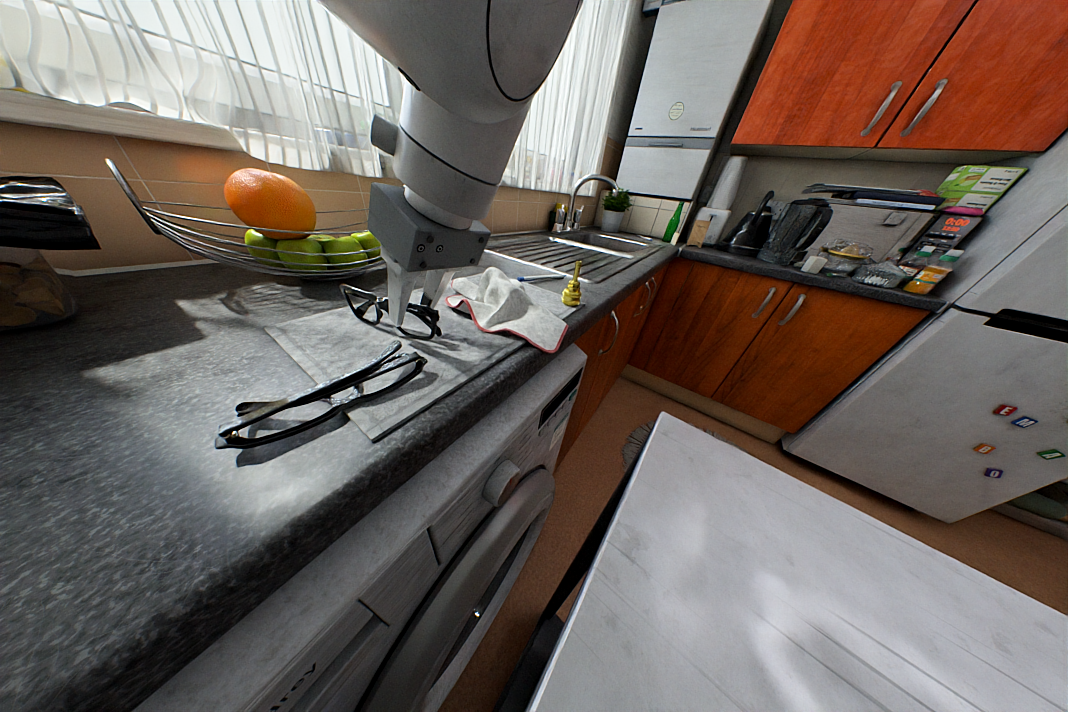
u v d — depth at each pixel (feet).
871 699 0.347
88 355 0.746
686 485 0.585
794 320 3.672
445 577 1.003
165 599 0.367
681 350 4.758
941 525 3.718
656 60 3.910
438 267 0.725
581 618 0.383
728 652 0.370
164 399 0.649
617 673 0.342
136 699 0.352
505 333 1.103
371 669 0.828
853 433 3.658
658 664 0.353
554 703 0.317
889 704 0.345
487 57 0.248
